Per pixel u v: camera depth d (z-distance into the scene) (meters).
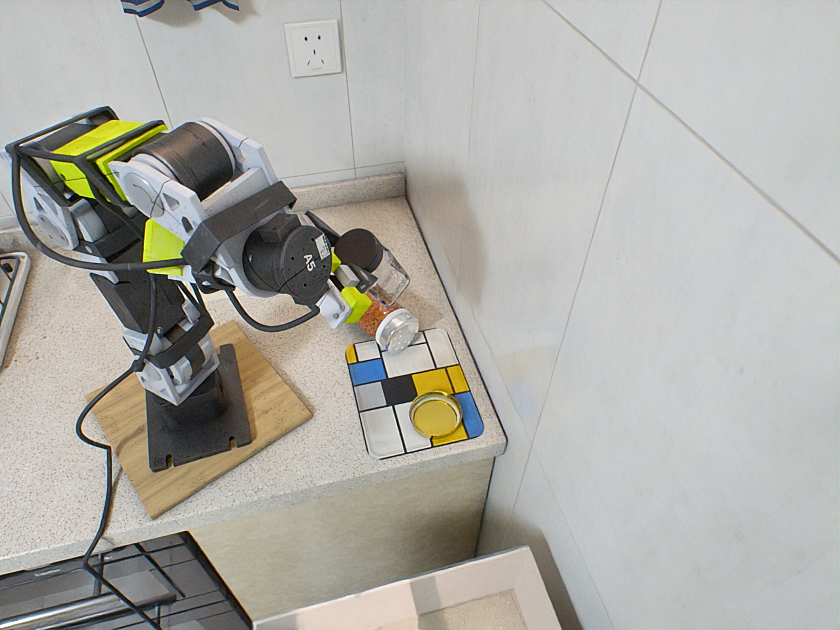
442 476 0.864
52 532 0.692
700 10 0.305
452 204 0.849
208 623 1.039
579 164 0.461
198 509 0.713
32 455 0.762
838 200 0.248
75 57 0.852
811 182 0.259
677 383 0.386
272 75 0.943
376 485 0.830
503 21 0.553
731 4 0.285
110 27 0.836
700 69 0.313
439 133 0.847
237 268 0.445
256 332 0.912
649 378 0.419
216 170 0.441
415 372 0.859
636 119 0.377
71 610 0.767
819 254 0.262
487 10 0.586
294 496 0.742
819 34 0.243
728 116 0.300
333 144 1.060
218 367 0.838
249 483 0.737
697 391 0.367
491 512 0.963
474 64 0.652
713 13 0.297
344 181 1.112
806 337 0.278
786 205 0.275
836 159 0.246
